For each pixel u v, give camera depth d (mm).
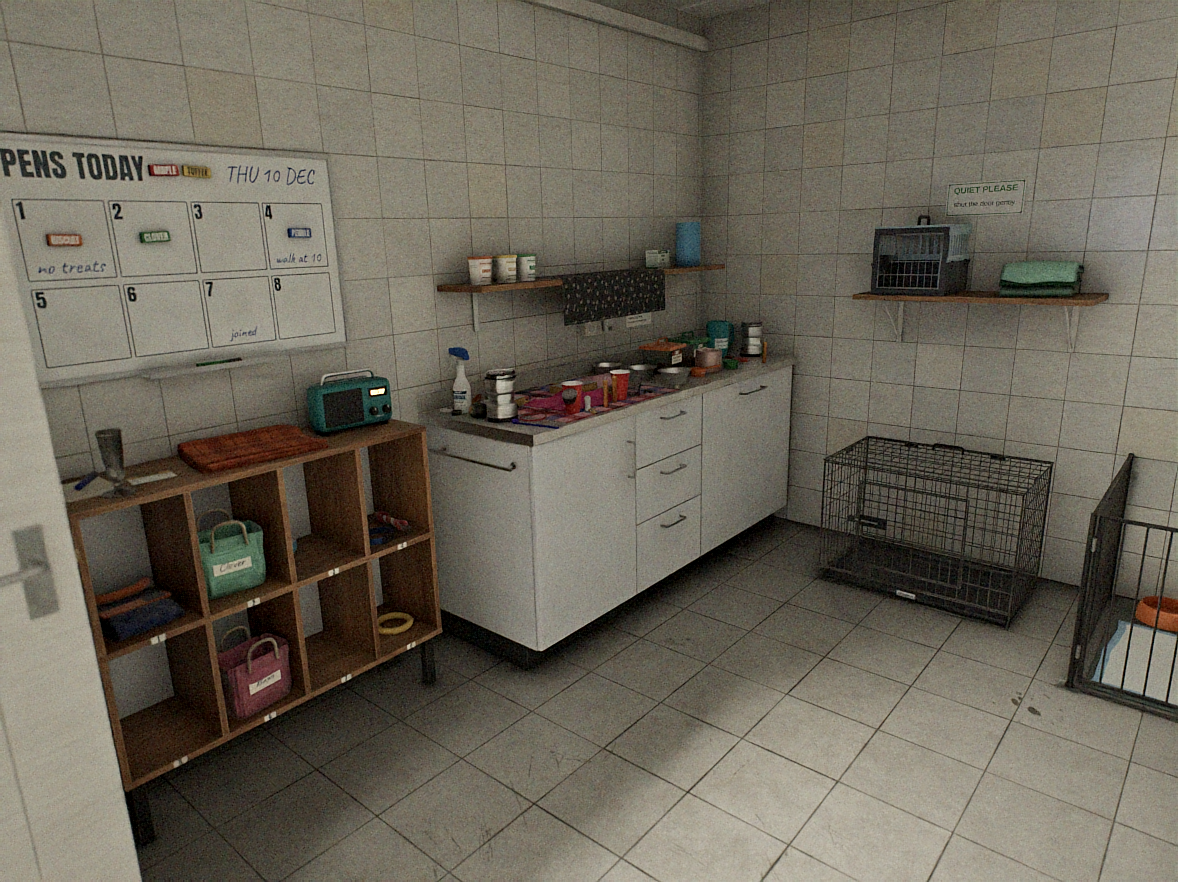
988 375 3383
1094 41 2911
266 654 2235
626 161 3600
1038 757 2281
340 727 2515
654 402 3005
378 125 2595
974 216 3290
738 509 3705
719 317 4195
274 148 2340
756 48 3752
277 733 2496
